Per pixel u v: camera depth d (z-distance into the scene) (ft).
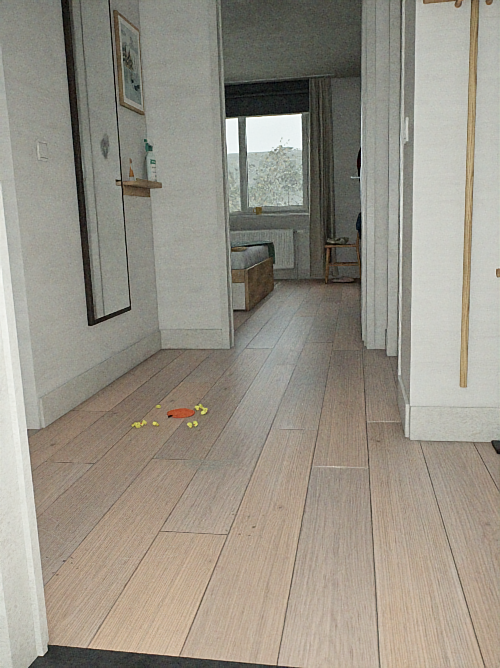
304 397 8.730
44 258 7.873
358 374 9.909
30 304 7.530
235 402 8.602
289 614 3.938
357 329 13.902
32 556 3.498
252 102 25.069
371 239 11.404
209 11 11.137
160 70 11.510
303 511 5.331
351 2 15.953
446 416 6.801
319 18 17.139
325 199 24.392
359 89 24.447
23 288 7.422
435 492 5.600
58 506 5.576
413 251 6.576
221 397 8.870
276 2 15.767
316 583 4.263
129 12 10.869
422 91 6.268
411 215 6.661
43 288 7.846
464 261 6.404
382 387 9.106
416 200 6.475
